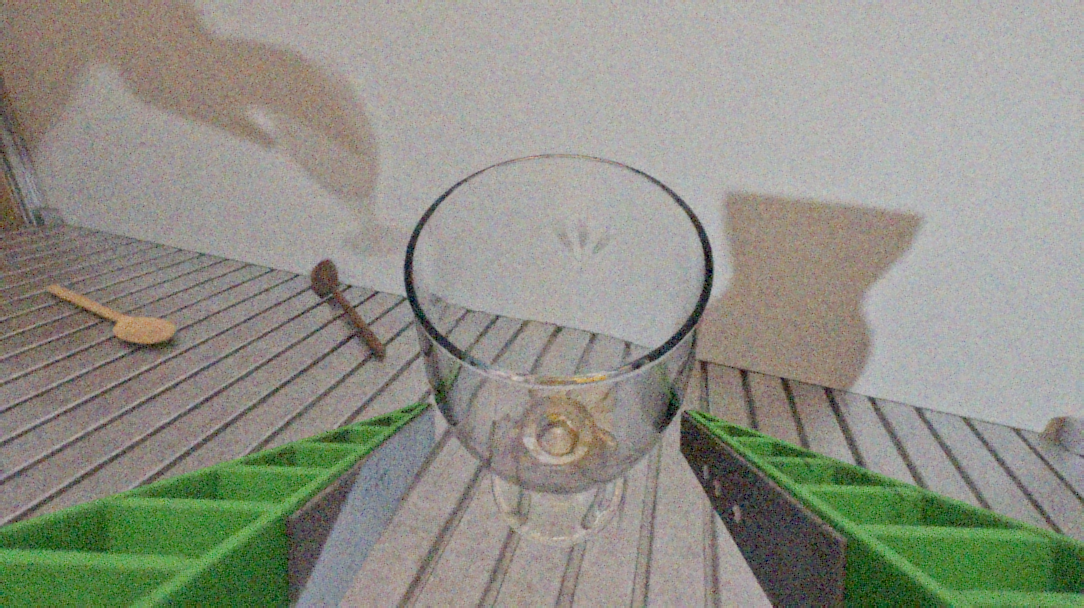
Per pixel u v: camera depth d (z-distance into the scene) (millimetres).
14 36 720
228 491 78
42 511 335
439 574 316
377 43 560
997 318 483
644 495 392
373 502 90
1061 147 417
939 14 407
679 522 370
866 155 462
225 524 63
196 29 624
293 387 483
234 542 53
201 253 837
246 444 408
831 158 471
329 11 562
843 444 470
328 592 73
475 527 351
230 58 626
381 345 546
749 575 333
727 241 531
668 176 523
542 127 542
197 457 390
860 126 454
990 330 489
